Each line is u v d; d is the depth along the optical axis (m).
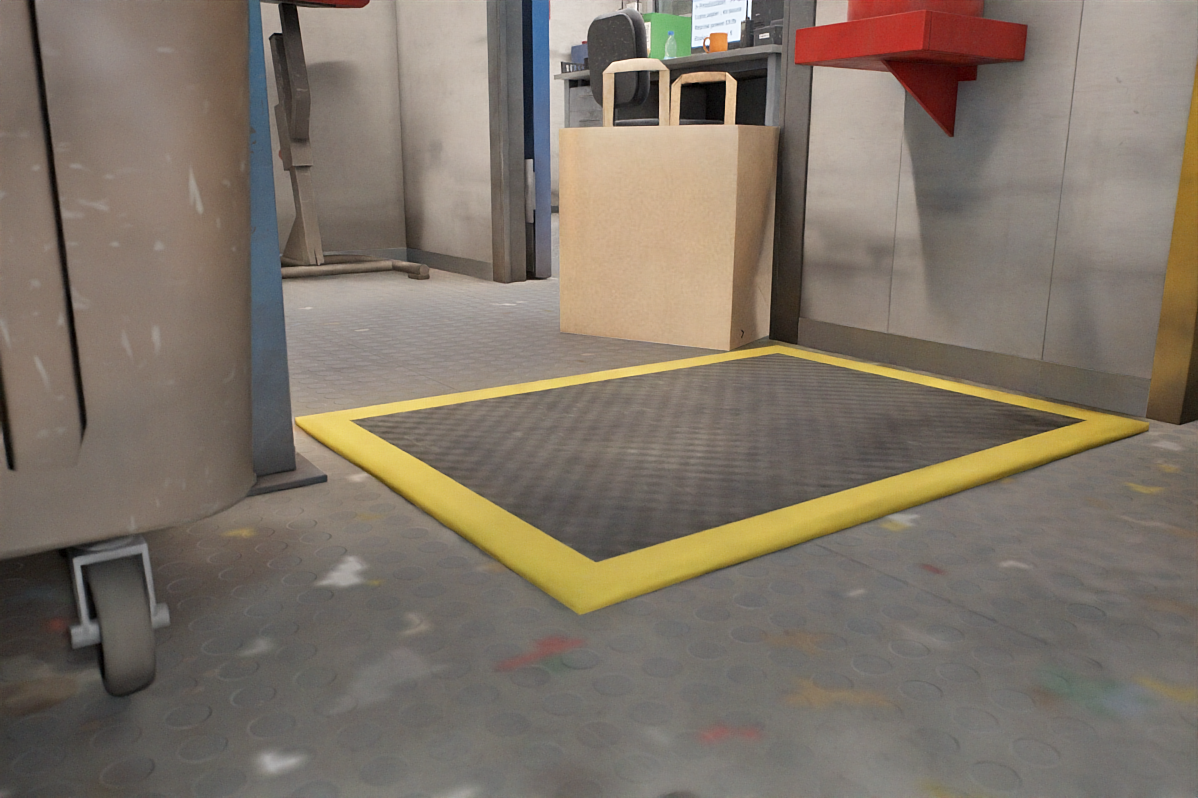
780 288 1.544
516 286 2.256
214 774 0.451
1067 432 1.001
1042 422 1.040
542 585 0.646
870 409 1.093
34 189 0.399
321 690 0.523
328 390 1.216
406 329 1.665
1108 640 0.581
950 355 1.299
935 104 1.219
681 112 4.864
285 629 0.592
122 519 0.458
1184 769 0.457
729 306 1.468
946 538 0.739
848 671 0.545
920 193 1.306
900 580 0.664
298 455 0.918
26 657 0.557
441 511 0.768
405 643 0.575
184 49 0.423
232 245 0.465
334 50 2.547
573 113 4.938
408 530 0.752
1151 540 0.736
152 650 0.496
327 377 1.289
